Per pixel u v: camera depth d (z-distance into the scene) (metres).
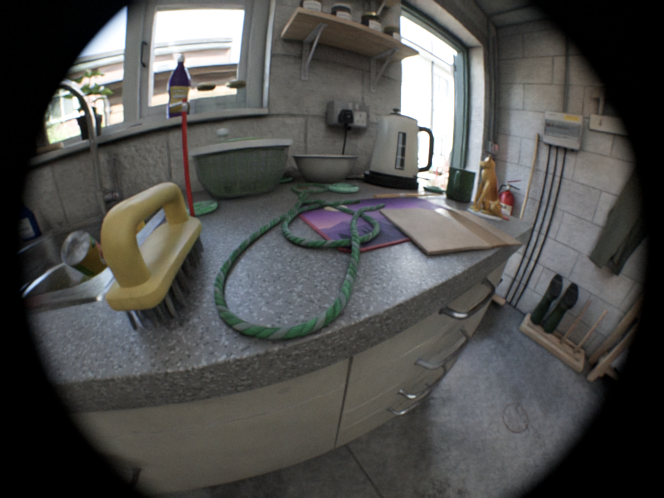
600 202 0.605
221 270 0.165
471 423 0.611
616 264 0.510
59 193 0.282
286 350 0.112
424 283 0.169
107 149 0.341
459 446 0.525
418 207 0.386
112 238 0.073
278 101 0.554
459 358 0.987
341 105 0.604
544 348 0.875
